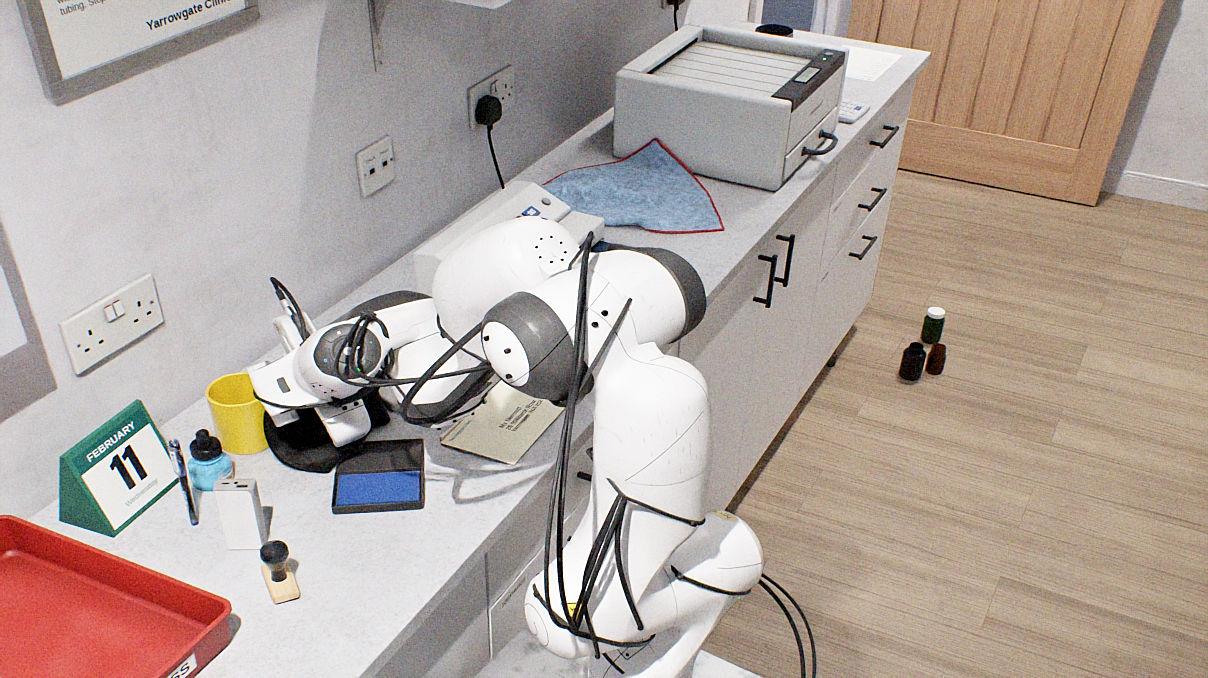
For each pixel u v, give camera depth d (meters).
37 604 1.403
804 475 2.951
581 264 1.069
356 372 1.278
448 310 1.238
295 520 1.531
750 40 2.531
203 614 1.368
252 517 1.450
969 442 3.075
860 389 3.258
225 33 1.581
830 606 2.589
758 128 2.266
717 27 2.561
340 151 1.875
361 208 1.972
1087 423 3.154
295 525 1.523
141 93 1.488
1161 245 3.972
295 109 1.750
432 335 1.421
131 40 1.439
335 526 1.523
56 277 1.461
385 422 1.688
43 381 1.495
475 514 1.547
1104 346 3.462
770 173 2.309
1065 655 2.493
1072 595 2.636
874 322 3.543
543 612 1.186
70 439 1.566
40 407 1.505
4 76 1.314
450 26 2.036
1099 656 2.494
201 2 1.518
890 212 4.133
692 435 1.088
